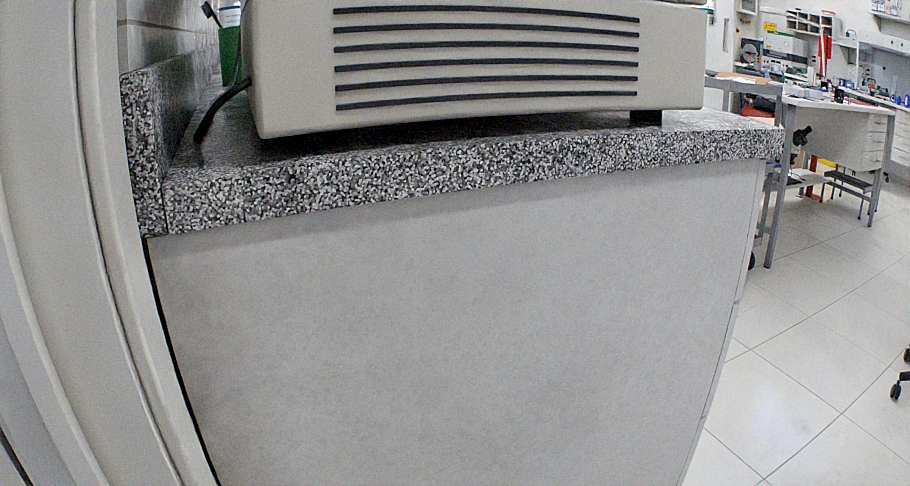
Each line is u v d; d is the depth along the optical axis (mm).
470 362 426
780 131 492
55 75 166
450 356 416
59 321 199
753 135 473
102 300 207
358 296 366
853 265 2237
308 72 310
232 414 357
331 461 407
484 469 482
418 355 404
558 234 416
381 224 355
